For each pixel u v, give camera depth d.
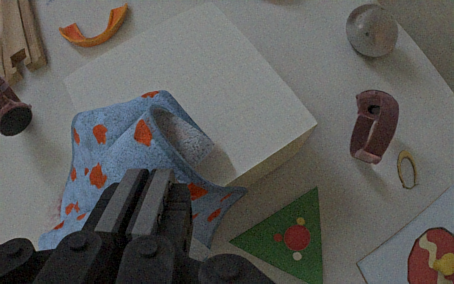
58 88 0.220
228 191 0.153
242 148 0.155
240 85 0.167
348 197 0.204
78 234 0.074
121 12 0.242
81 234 0.076
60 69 0.226
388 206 0.202
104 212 0.087
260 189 0.203
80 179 0.175
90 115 0.150
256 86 0.167
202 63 0.170
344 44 0.244
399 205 0.203
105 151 0.147
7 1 0.237
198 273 0.066
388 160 0.213
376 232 0.197
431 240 0.185
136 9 0.247
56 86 0.221
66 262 0.067
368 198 0.204
